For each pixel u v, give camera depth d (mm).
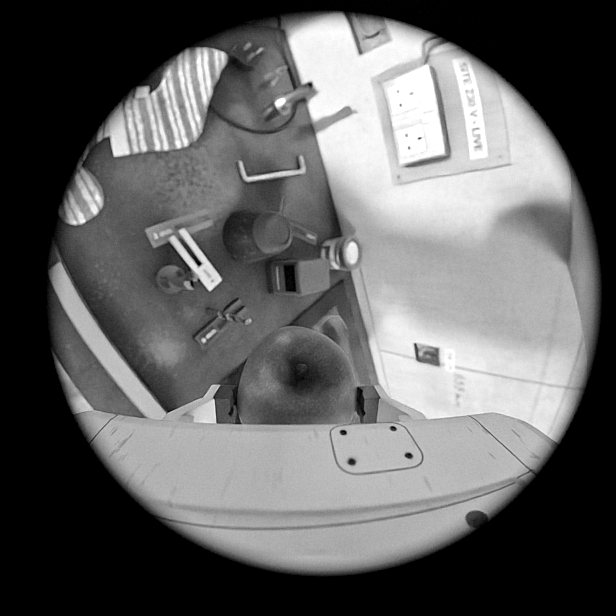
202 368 388
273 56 442
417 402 818
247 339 452
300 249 542
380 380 882
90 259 264
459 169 413
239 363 442
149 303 324
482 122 353
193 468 68
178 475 64
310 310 571
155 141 302
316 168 565
